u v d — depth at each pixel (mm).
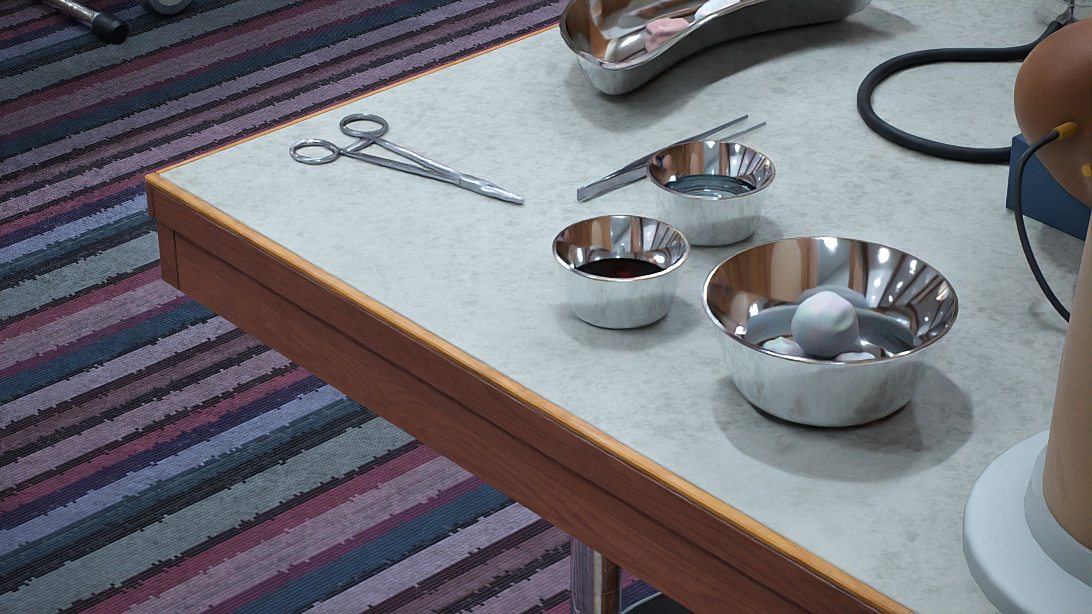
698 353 1198
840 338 1138
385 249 1293
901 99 1451
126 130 3123
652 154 1372
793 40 1527
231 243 1323
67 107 3184
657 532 1127
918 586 1031
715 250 1290
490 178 1364
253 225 1317
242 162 1383
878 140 1403
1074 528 1004
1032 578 1011
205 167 1378
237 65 3296
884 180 1359
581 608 1289
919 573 1039
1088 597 996
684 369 1185
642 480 1116
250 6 3473
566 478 1167
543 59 1504
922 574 1039
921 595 1026
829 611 1048
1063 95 1234
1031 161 1304
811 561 1048
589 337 1212
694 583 1119
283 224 1318
